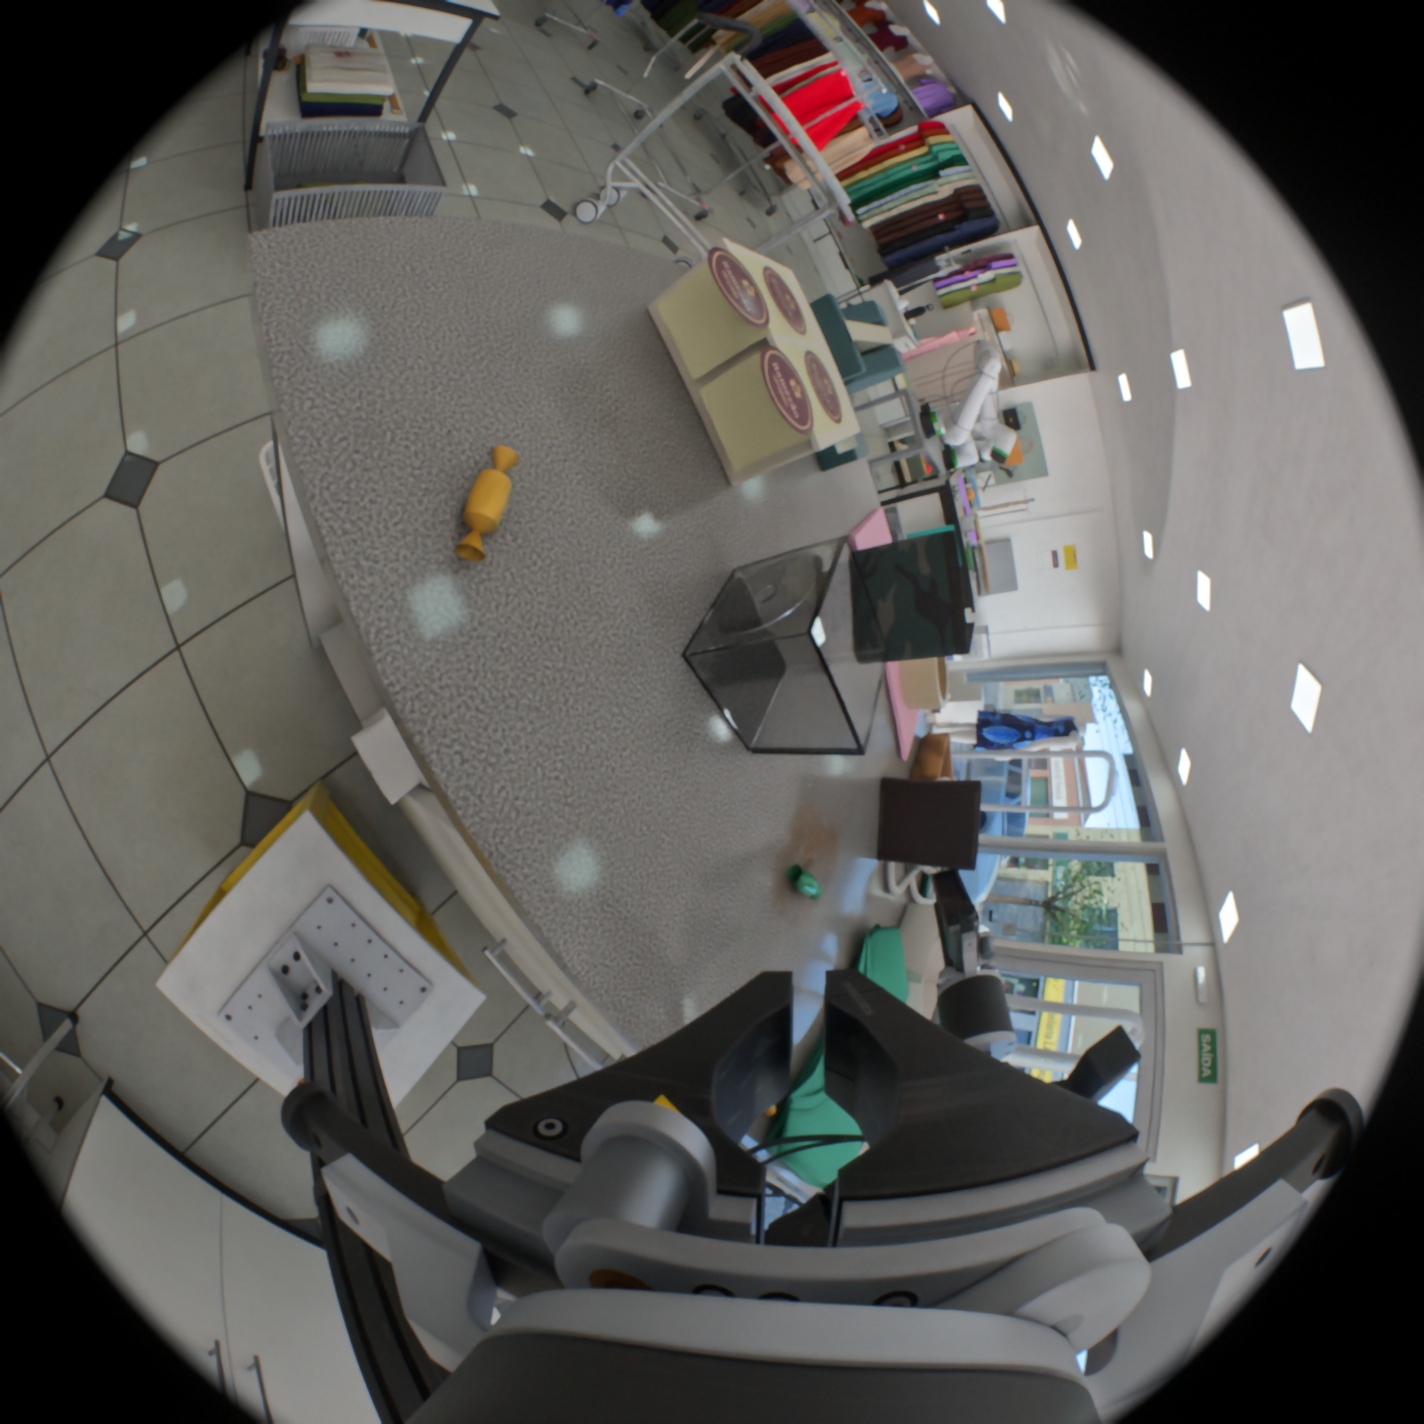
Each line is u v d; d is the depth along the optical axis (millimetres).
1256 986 629
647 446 204
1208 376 706
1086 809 1432
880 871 457
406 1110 738
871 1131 61
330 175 388
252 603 590
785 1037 87
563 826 169
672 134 1543
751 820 264
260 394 518
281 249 60
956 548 256
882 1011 77
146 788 411
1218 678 1318
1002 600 4371
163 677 444
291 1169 466
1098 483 2947
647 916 200
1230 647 1149
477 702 144
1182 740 1892
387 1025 394
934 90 1205
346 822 655
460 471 134
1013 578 4118
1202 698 1549
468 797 140
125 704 376
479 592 143
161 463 373
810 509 342
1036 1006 777
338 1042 262
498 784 149
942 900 313
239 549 554
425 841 671
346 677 681
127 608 366
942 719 3901
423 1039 457
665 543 214
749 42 401
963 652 261
